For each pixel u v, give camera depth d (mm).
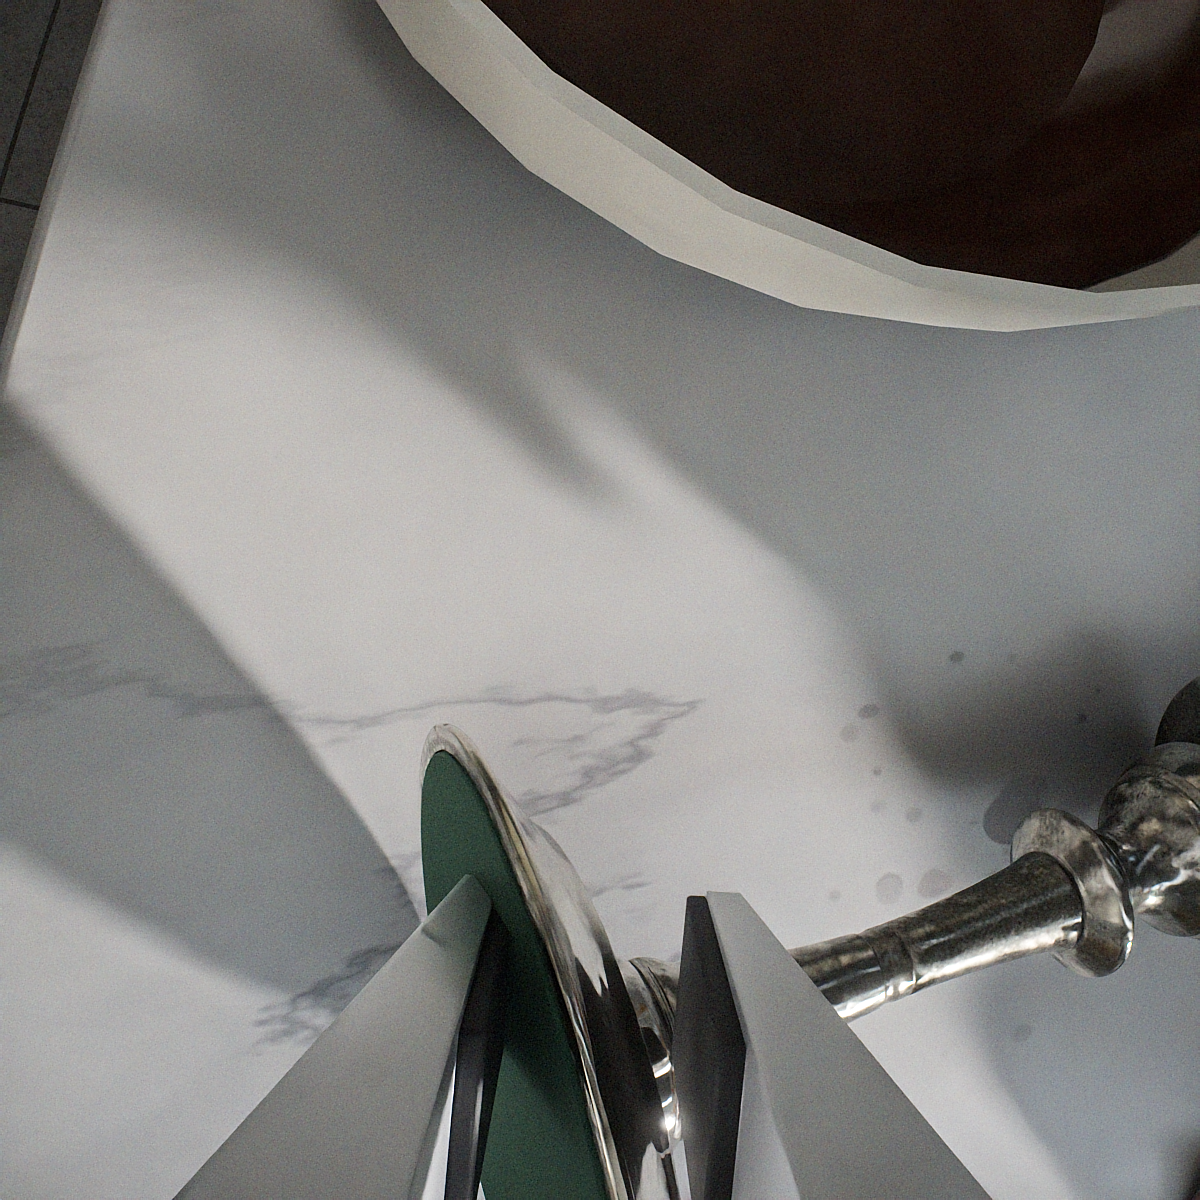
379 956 144
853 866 163
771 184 160
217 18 148
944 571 171
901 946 128
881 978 125
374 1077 66
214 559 143
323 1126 60
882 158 165
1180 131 163
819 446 167
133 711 139
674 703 158
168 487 142
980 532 173
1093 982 172
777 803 161
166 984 137
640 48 156
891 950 127
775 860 160
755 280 115
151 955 137
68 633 138
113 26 144
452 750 111
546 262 158
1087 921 135
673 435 161
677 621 159
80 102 144
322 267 150
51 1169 131
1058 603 176
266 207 148
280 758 143
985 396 175
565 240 159
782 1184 62
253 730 143
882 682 166
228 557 144
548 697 153
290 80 150
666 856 156
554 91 88
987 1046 167
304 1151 57
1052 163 168
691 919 104
